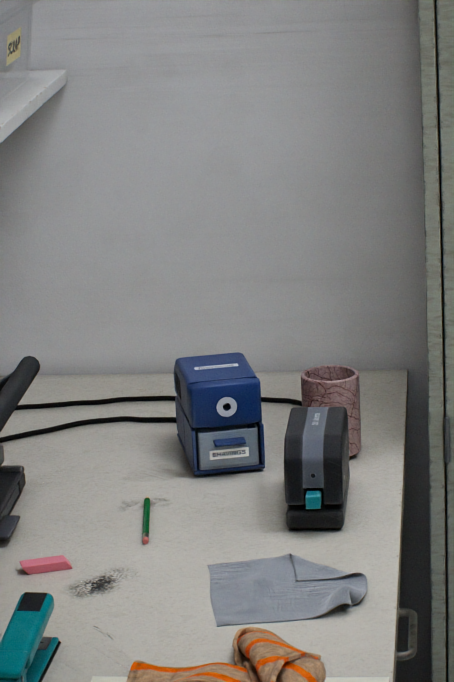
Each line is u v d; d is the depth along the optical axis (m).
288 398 2.791
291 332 2.927
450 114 2.404
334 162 2.847
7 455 2.637
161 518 2.391
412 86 2.804
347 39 2.794
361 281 2.894
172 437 2.676
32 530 2.373
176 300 2.931
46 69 2.851
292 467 2.301
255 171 2.863
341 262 2.889
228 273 2.911
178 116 2.851
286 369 2.944
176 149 2.866
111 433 2.704
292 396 2.821
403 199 2.852
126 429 2.717
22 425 2.755
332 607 2.090
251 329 2.932
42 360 2.980
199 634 2.066
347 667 1.972
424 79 2.394
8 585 2.214
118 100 2.853
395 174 2.843
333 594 2.106
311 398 2.528
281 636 2.051
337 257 2.887
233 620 2.092
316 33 2.796
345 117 2.827
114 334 2.956
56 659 2.022
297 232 2.883
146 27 2.818
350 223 2.871
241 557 2.262
